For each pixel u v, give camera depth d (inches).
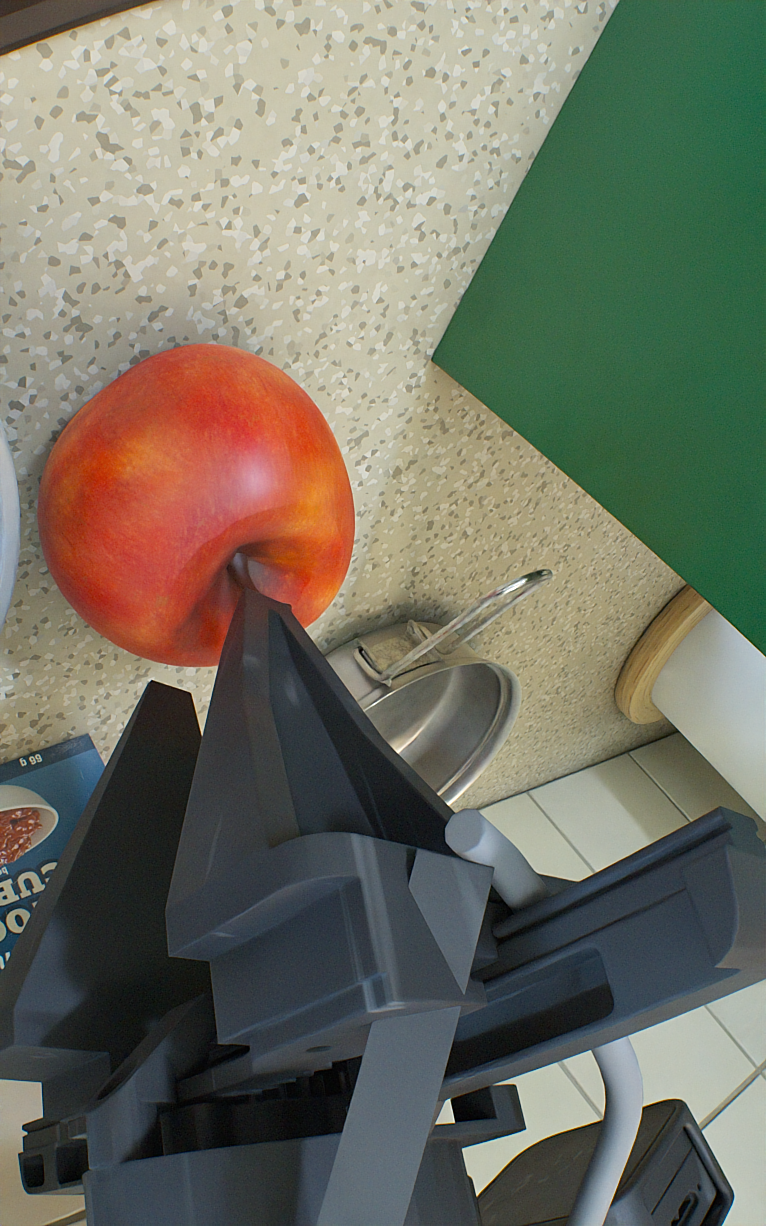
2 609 5.41
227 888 3.89
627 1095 4.23
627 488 8.25
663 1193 5.75
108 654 10.35
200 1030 4.82
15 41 5.18
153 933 6.21
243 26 6.12
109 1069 5.45
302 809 5.31
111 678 10.66
